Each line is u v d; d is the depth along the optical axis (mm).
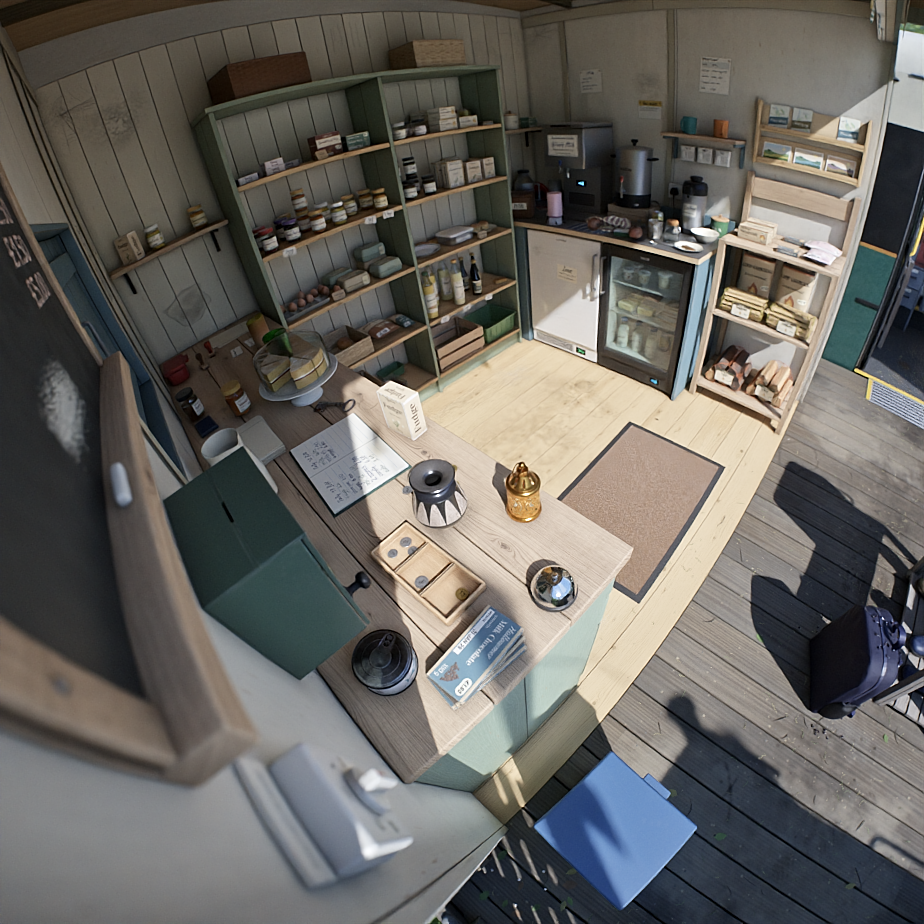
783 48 1176
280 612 418
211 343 1734
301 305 1888
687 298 1960
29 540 126
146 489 256
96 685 109
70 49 777
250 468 477
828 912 607
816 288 1809
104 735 95
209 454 865
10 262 232
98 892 55
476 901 888
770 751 1052
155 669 154
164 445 834
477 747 759
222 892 96
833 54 1032
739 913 707
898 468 1752
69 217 762
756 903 713
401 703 607
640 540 1759
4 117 353
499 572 762
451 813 607
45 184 592
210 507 438
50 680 87
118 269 1332
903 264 1789
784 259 1560
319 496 952
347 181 1915
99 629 144
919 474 1690
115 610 169
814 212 1576
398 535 840
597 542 778
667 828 710
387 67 1686
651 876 637
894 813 742
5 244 230
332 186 1876
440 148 2164
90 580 162
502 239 2568
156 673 152
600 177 2250
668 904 788
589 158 2097
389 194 1906
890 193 1593
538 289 2712
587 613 793
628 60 1754
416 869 268
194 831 114
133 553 206
